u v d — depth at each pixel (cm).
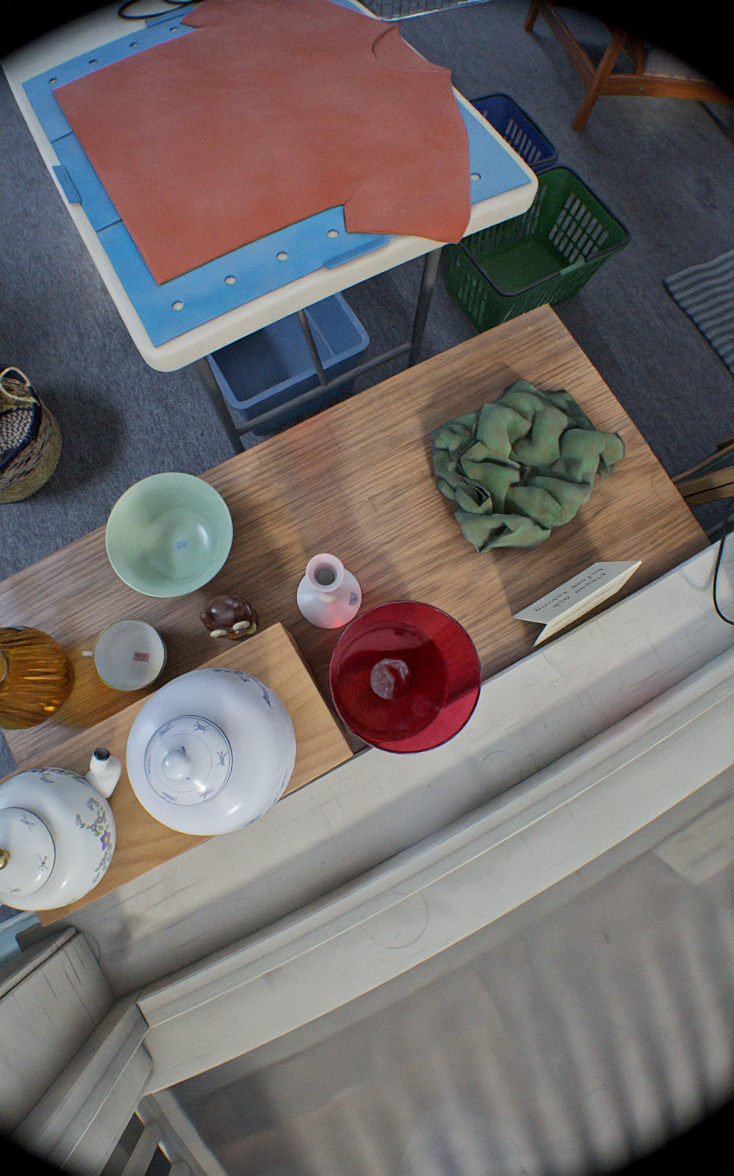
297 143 71.4
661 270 152.4
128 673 74.8
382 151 71.0
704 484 97.6
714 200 157.7
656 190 157.9
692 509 139.7
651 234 154.7
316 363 114.8
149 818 58.7
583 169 159.1
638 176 158.9
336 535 79.2
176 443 143.7
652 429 143.5
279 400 130.3
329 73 74.0
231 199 69.7
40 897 47.2
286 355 147.2
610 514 79.4
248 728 42.7
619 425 81.8
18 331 150.4
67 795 50.2
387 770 71.7
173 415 145.1
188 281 68.0
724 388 145.7
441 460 77.8
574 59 151.2
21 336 150.0
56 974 59.1
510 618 77.0
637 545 78.6
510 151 72.0
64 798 49.7
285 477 80.7
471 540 75.2
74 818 49.0
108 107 73.5
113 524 72.6
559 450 76.8
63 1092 45.0
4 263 154.8
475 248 153.4
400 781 71.5
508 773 71.5
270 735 43.5
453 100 73.1
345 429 81.9
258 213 69.2
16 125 165.9
